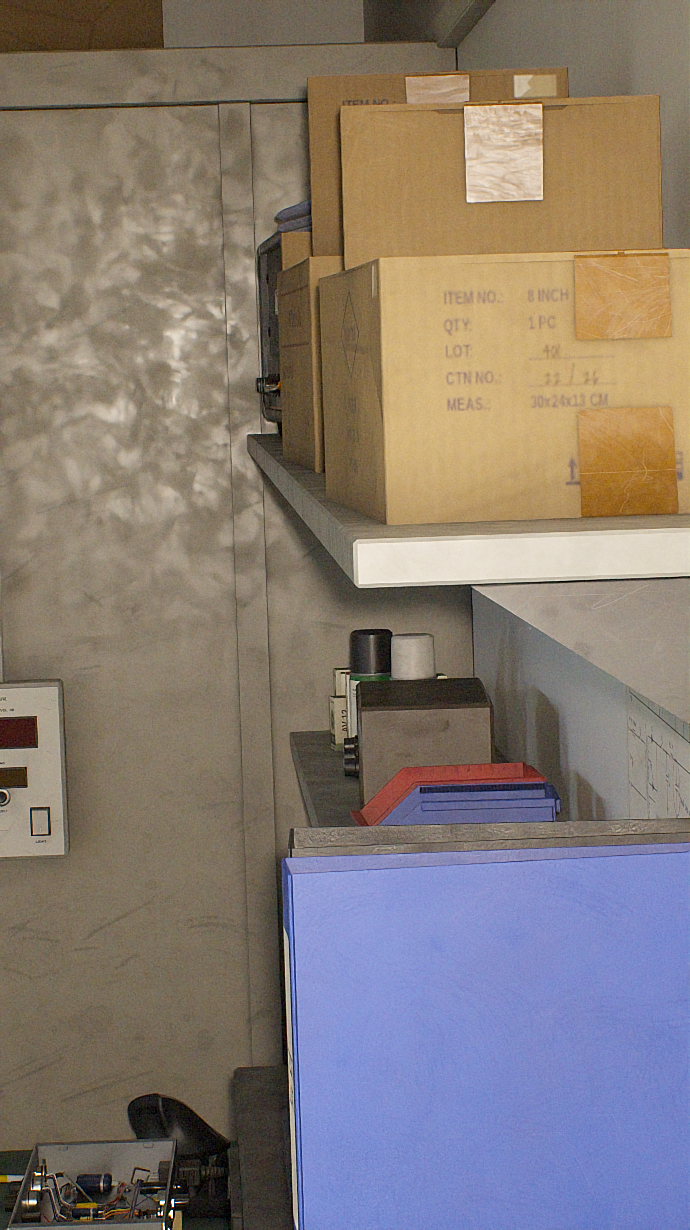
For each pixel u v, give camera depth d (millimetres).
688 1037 1470
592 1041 1463
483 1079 1457
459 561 1327
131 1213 2967
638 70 2236
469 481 1442
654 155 1828
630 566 1331
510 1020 1456
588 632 1431
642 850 1489
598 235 1834
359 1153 1451
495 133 1829
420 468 1438
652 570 1332
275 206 3671
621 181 1831
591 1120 1466
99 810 3720
